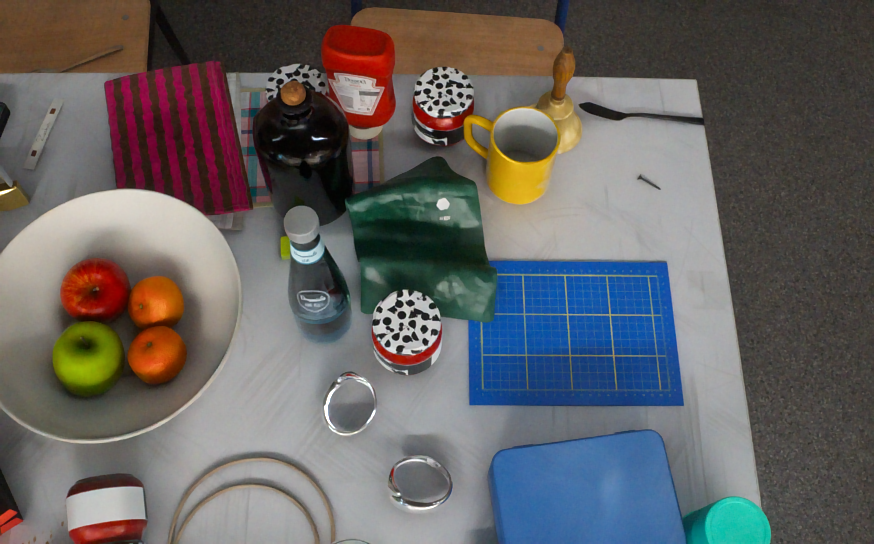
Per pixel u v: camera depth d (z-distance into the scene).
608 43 2.158
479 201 1.105
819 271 1.894
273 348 1.015
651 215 1.101
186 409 0.981
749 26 2.193
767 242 1.923
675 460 0.966
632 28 2.181
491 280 1.008
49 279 1.000
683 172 1.129
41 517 0.925
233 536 0.922
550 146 1.077
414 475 0.954
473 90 1.085
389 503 0.940
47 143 1.133
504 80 1.188
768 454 1.716
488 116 1.162
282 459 0.959
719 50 2.157
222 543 0.918
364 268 1.000
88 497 0.858
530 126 1.080
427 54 1.562
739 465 0.964
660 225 1.095
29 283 0.988
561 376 1.004
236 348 1.014
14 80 1.177
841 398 1.768
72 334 0.929
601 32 2.173
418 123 1.105
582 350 1.018
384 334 0.942
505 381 1.000
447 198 1.059
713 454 0.969
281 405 0.986
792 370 1.794
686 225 1.095
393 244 1.073
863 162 2.021
